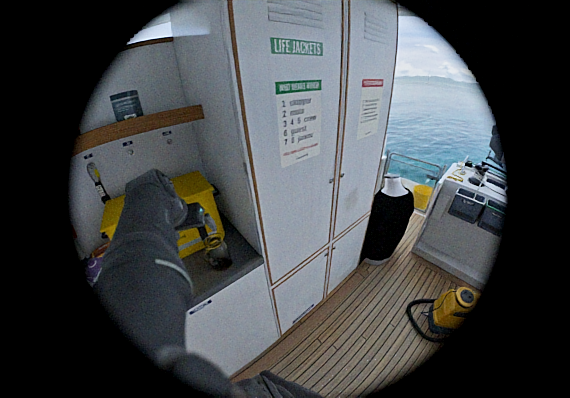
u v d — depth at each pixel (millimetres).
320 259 1099
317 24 509
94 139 487
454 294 1069
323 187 841
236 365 986
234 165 622
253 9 391
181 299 123
